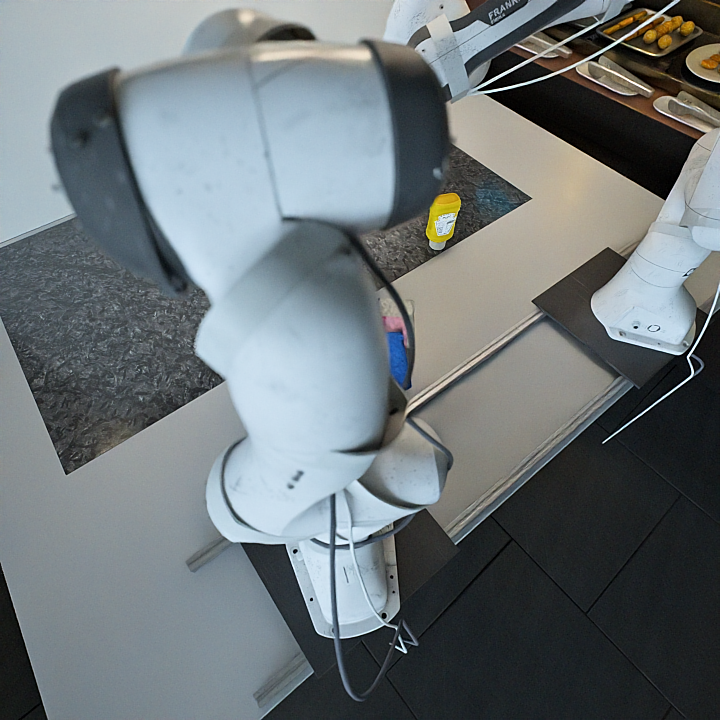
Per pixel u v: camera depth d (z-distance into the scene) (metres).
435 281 1.093
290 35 0.292
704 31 1.610
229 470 0.418
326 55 0.217
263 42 0.278
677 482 1.634
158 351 0.980
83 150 0.200
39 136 1.052
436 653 1.354
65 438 0.872
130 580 0.741
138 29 1.027
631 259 0.896
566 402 0.918
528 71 1.613
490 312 1.042
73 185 0.207
